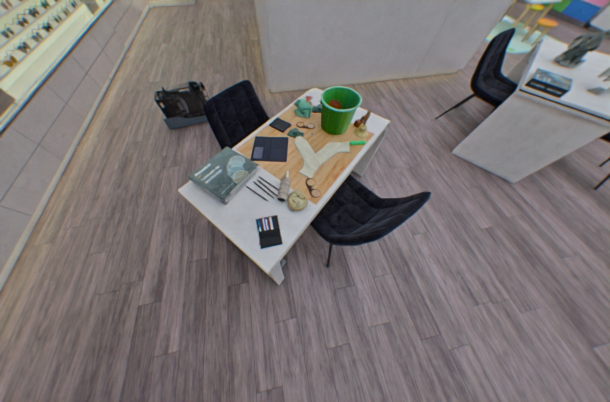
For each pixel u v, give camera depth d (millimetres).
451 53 2584
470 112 2438
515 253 1523
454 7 2130
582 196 1803
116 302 1328
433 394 1104
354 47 2277
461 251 1528
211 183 893
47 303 1321
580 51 1513
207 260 1477
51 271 1427
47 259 1471
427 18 2169
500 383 1130
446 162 2006
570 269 1464
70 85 2055
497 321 1288
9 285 1377
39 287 1372
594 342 1234
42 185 1655
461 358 1188
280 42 2085
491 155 1848
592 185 1869
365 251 1522
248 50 3252
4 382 1115
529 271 1454
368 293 1369
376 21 2096
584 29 3824
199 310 1307
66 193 1775
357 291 1375
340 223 1168
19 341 1213
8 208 1425
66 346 1202
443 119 2363
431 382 1130
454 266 1469
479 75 1852
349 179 1323
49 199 1741
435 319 1291
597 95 1379
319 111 1245
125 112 2383
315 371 1151
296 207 859
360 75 2594
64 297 1341
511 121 1601
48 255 1487
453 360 1182
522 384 1129
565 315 1309
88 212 1678
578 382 1135
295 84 2521
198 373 1142
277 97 2570
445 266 1468
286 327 1262
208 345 1210
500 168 1866
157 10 4171
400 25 2176
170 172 1910
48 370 1144
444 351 1204
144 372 1143
